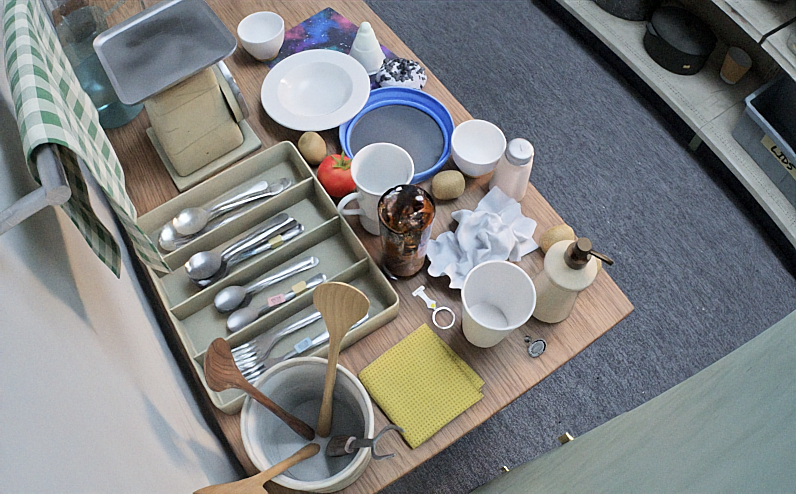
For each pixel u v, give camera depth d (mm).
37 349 305
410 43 2074
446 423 724
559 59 2070
